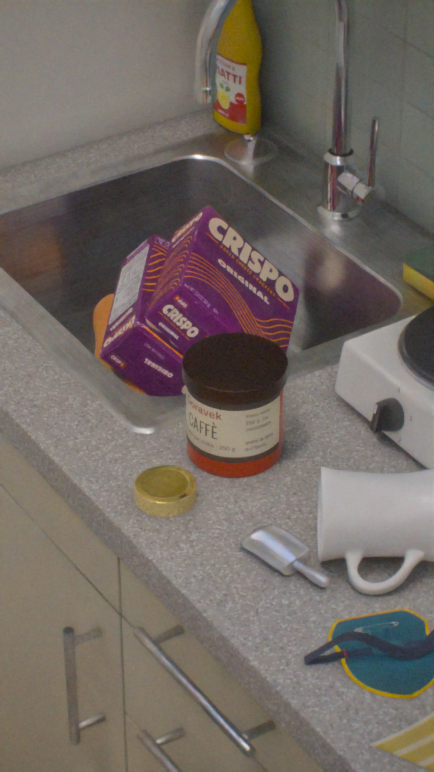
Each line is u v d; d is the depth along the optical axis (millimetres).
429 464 2007
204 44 2202
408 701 1755
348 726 1730
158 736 2145
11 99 2501
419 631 1827
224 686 1959
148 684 2123
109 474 2024
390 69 2375
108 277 2583
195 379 1971
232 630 1833
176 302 2267
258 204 2506
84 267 2555
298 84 2558
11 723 2557
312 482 2013
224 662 1844
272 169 2536
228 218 2575
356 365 2082
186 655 2014
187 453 2053
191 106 2665
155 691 2112
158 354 2299
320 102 2528
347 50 2317
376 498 1864
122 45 2554
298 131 2594
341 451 2055
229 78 2579
